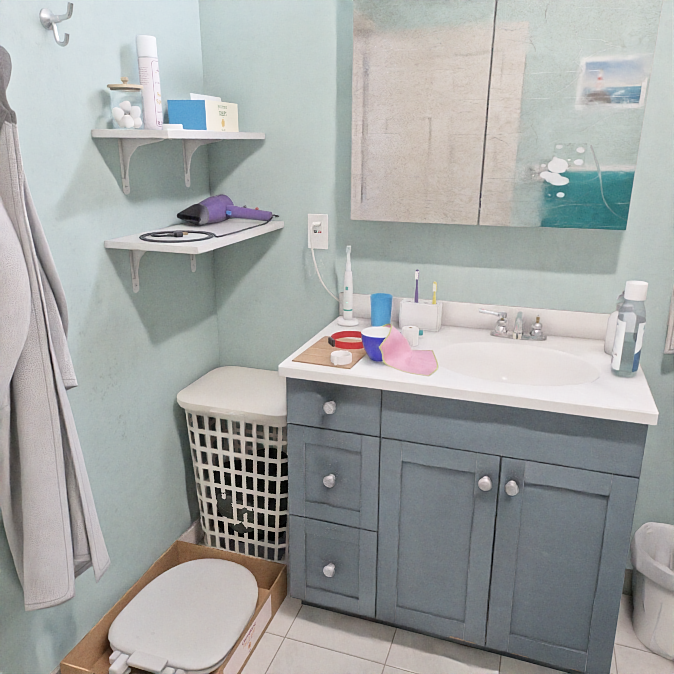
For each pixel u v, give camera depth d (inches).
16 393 52.27
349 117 76.91
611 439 57.67
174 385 82.32
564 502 61.20
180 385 83.72
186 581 77.93
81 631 69.86
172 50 74.79
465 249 76.87
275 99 79.28
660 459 76.54
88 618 70.74
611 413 55.84
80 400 65.56
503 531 63.87
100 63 63.58
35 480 53.45
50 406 52.94
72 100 60.45
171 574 79.35
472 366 72.87
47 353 51.80
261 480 88.68
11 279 48.52
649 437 76.21
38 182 57.44
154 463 79.80
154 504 80.80
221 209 79.85
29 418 52.45
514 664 71.37
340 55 75.21
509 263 75.66
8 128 46.77
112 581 74.16
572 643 65.29
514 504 62.63
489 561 65.37
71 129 60.65
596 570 62.14
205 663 66.34
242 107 80.99
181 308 82.03
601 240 71.68
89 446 67.66
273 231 84.50
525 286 75.82
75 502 56.51
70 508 56.81
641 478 77.93
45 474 53.76
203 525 92.80
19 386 51.96
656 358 73.39
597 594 62.49
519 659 71.92
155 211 74.57
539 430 59.62
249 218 80.80
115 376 70.57
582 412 56.64
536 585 64.74
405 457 65.12
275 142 80.87
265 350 90.21
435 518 66.37
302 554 73.12
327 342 72.47
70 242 61.92
